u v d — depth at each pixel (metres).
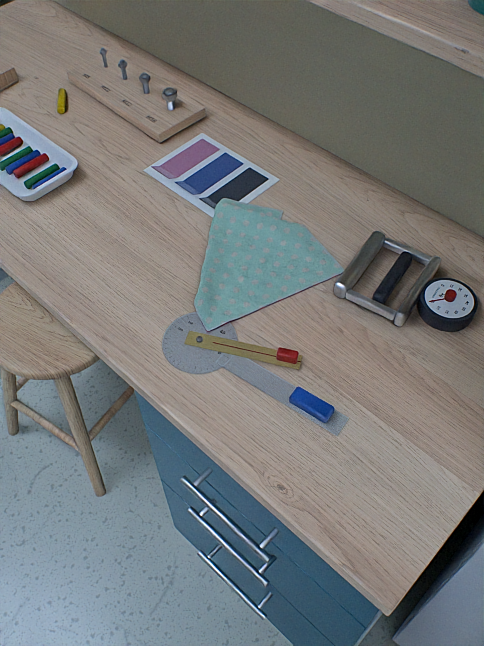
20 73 1.352
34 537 1.511
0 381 1.776
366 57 0.994
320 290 0.979
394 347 0.914
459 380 0.879
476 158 0.963
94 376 1.783
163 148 1.192
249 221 1.051
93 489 1.558
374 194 1.109
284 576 0.991
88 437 1.445
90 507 1.555
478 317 0.944
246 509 0.909
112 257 1.026
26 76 1.345
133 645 1.367
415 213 1.079
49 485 1.590
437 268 0.984
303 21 1.040
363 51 0.991
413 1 0.678
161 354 0.911
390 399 0.862
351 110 1.083
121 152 1.186
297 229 1.045
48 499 1.568
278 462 0.809
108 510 1.550
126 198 1.110
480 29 0.642
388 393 0.868
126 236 1.054
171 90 1.190
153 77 1.290
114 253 1.031
